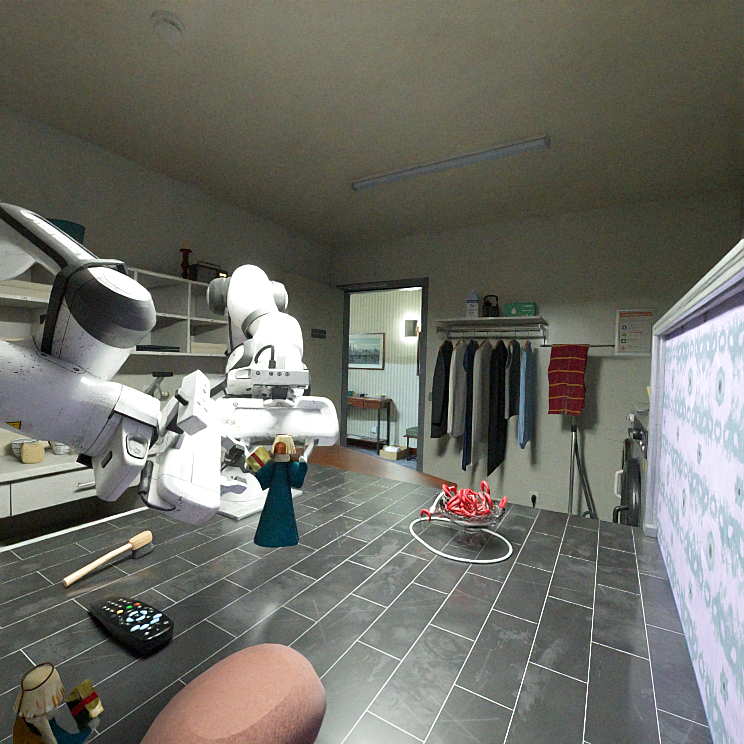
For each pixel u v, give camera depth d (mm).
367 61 1547
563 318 3044
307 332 3500
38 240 458
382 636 649
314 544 973
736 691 401
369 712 503
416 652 614
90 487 1703
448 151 2202
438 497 1071
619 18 1303
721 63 1472
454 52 1487
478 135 2035
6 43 1464
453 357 2971
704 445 602
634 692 540
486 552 955
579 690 544
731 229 2527
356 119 1931
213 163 2405
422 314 3632
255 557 899
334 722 487
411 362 5838
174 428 482
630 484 1546
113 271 472
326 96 1764
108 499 421
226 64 1577
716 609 492
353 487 1427
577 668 585
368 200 2914
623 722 493
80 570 773
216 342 2669
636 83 1607
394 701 521
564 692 540
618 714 505
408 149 2194
